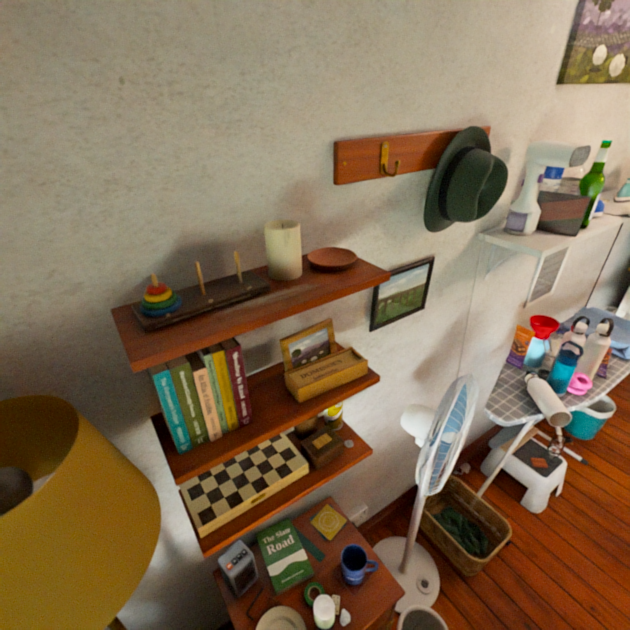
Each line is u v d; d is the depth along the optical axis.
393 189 0.920
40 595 0.442
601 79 1.192
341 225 0.878
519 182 1.222
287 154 0.723
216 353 0.638
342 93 0.730
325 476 0.947
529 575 1.653
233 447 0.706
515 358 1.540
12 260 0.549
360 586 1.121
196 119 0.606
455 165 0.913
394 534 1.833
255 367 0.924
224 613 1.385
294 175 0.752
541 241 1.124
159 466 0.889
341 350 0.961
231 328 0.574
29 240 0.551
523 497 1.972
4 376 0.612
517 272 1.500
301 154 0.740
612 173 1.599
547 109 1.132
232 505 0.846
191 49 0.559
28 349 0.615
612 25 1.096
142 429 0.815
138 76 0.537
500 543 1.713
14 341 0.598
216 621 1.378
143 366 0.518
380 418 1.390
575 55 1.060
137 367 0.513
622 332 1.719
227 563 1.051
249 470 0.925
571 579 1.633
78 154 0.538
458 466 2.118
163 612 1.162
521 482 1.916
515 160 1.155
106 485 0.525
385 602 1.086
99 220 0.592
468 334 1.494
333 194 0.826
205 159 0.642
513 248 1.126
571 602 1.560
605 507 1.908
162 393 0.613
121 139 0.560
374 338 1.147
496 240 1.165
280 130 0.694
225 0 0.555
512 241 1.131
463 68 0.874
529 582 1.629
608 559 1.696
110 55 0.509
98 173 0.563
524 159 1.180
